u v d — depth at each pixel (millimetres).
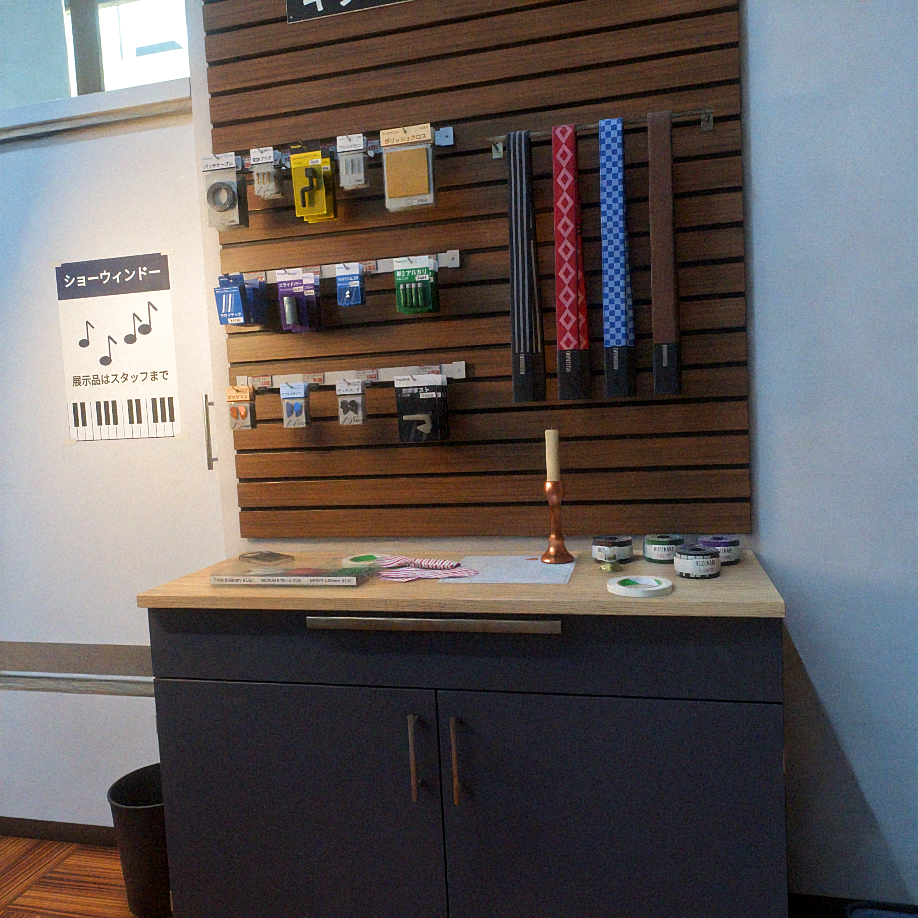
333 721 1547
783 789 1347
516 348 1713
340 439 1923
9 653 2310
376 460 1905
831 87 1615
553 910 1467
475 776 1483
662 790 1398
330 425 1926
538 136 1684
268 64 1889
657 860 1411
